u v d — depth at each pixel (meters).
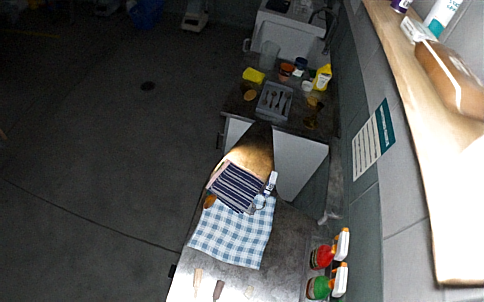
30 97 2.119
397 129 0.704
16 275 1.220
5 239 1.328
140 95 2.395
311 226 0.937
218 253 0.817
